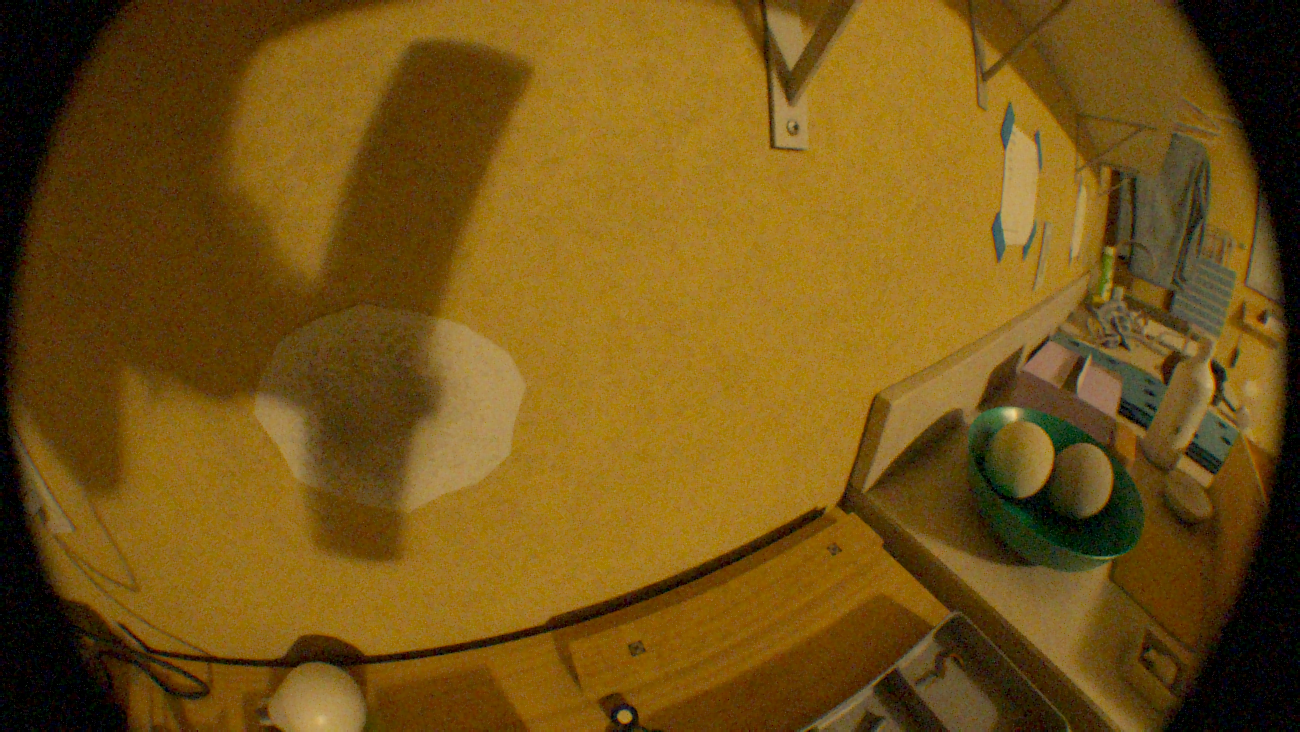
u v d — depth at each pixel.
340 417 0.121
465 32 0.089
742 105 0.136
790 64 0.131
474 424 0.148
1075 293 0.590
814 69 0.120
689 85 0.125
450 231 0.117
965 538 0.221
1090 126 0.338
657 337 0.167
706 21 0.115
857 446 0.285
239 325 0.092
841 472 0.291
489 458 0.157
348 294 0.109
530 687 0.176
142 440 0.074
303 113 0.077
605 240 0.141
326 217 0.096
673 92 0.125
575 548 0.203
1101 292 0.658
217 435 0.098
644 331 0.163
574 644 0.192
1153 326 0.488
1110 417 0.198
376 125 0.091
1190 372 0.133
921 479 0.291
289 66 0.066
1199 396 0.118
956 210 0.225
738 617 0.202
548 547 0.195
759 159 0.150
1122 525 0.130
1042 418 0.253
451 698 0.162
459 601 0.188
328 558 0.142
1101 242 0.881
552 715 0.160
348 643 0.169
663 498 0.212
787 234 0.171
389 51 0.081
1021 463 0.210
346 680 0.131
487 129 0.108
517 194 0.121
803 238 0.176
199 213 0.069
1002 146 0.228
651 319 0.162
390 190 0.103
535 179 0.121
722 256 0.163
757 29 0.122
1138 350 0.414
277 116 0.072
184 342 0.080
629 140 0.128
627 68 0.115
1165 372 0.273
